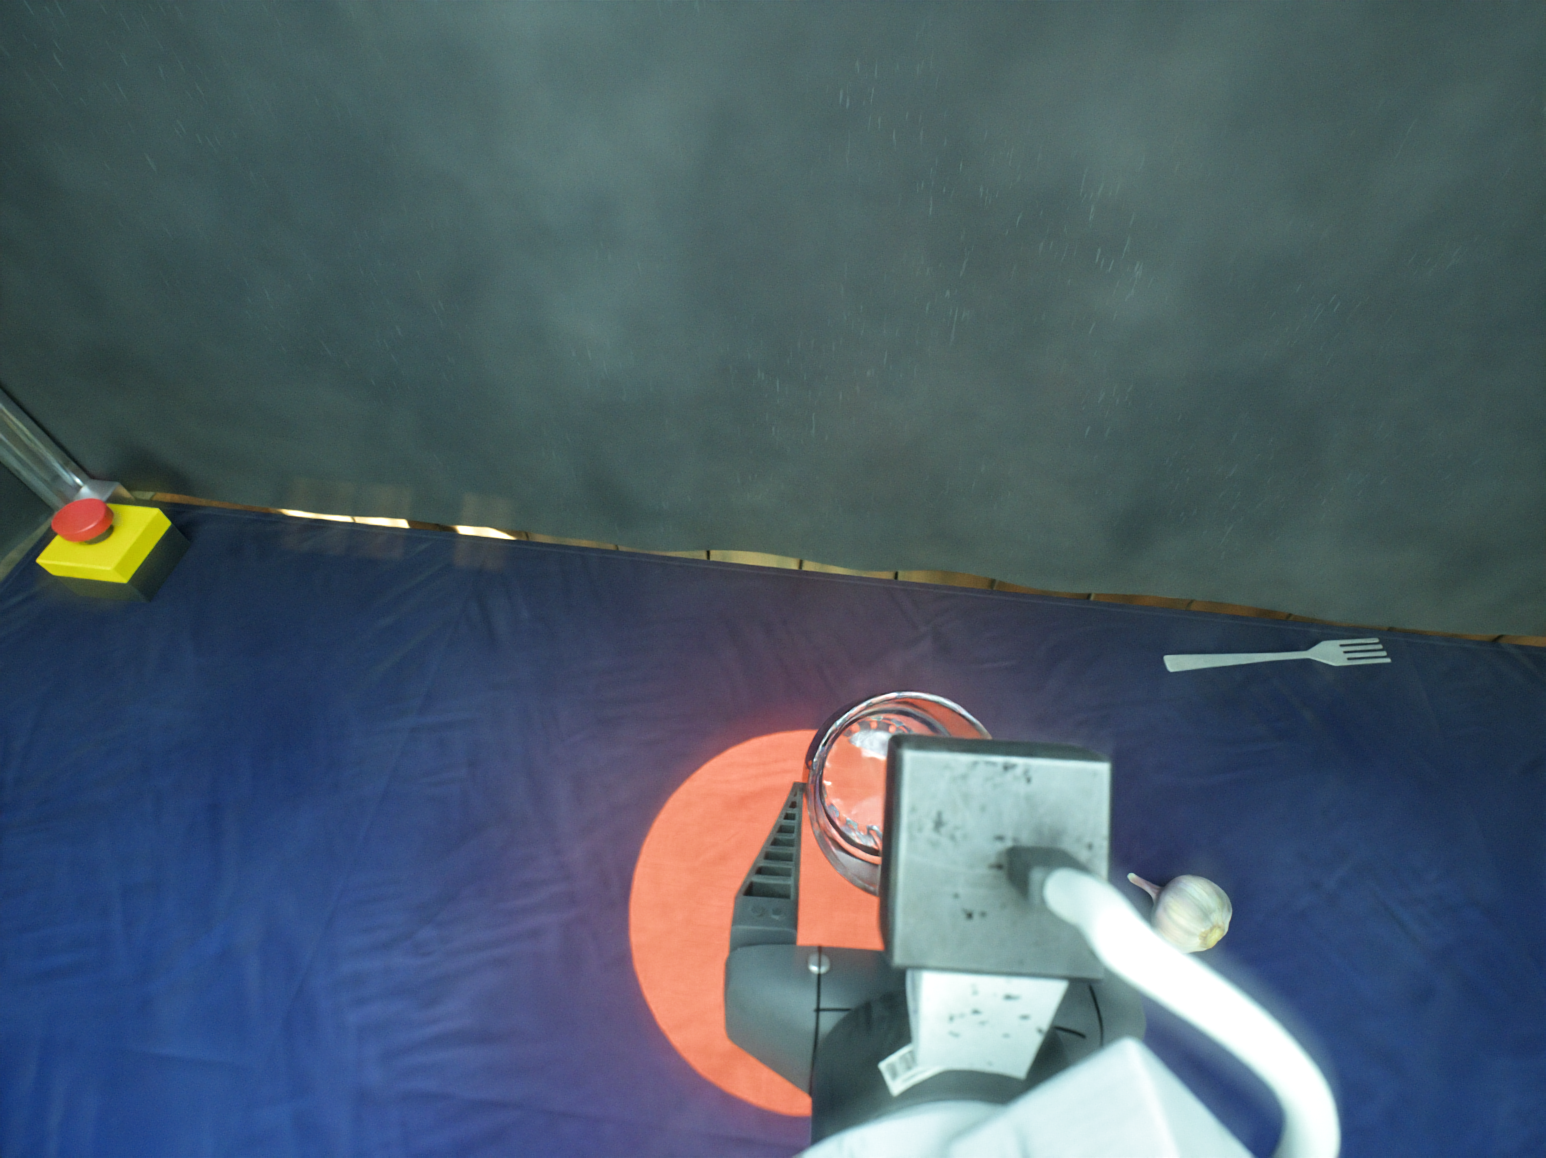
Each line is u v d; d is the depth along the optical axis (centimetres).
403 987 55.4
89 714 67.0
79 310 62.8
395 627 72.6
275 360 64.6
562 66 44.0
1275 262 48.6
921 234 49.6
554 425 66.8
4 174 53.9
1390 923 59.0
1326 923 58.9
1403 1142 51.2
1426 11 38.2
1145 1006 55.5
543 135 47.2
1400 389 55.1
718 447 67.3
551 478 72.2
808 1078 20.5
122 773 64.1
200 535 78.4
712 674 70.4
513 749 65.9
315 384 66.4
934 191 47.4
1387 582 69.5
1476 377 53.5
